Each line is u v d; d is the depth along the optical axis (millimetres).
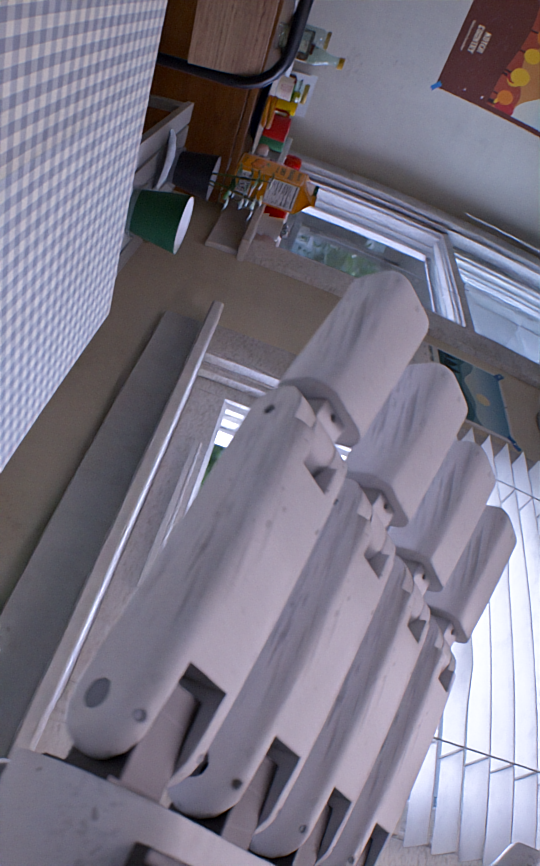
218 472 75
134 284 1248
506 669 720
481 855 549
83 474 882
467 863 599
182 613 61
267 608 67
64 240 499
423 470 87
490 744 633
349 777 80
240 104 1247
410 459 85
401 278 80
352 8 1598
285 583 69
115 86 444
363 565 80
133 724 56
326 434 78
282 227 1495
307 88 1386
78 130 416
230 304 1261
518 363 1343
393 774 89
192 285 1284
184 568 66
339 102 1889
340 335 78
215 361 1111
